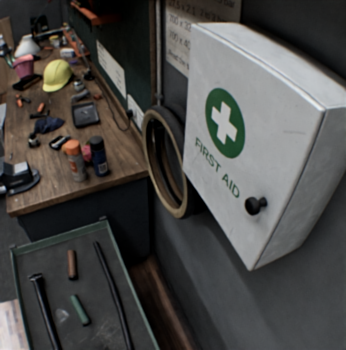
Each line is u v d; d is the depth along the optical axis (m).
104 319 1.030
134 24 0.989
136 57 1.101
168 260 1.753
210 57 0.432
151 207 1.759
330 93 0.288
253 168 0.430
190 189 0.823
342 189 0.411
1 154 2.922
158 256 1.996
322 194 0.417
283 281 0.658
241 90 0.391
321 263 0.507
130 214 1.631
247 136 0.418
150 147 1.136
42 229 1.457
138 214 1.657
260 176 0.419
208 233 1.043
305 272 0.565
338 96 0.285
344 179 0.401
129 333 0.982
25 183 1.329
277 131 0.349
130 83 1.297
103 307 1.061
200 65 0.471
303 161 0.322
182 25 0.711
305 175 0.347
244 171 0.457
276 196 0.394
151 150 1.142
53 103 1.824
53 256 1.206
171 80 0.930
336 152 0.339
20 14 3.061
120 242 1.796
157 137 1.094
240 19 0.489
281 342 0.719
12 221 2.341
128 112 1.324
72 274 1.117
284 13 0.373
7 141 1.588
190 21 0.665
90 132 1.588
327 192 0.421
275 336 0.748
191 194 0.832
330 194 0.433
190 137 0.613
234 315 1.013
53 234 1.517
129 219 1.661
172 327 1.769
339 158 0.355
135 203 1.578
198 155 0.605
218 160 0.529
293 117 0.311
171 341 1.710
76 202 1.410
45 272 1.158
